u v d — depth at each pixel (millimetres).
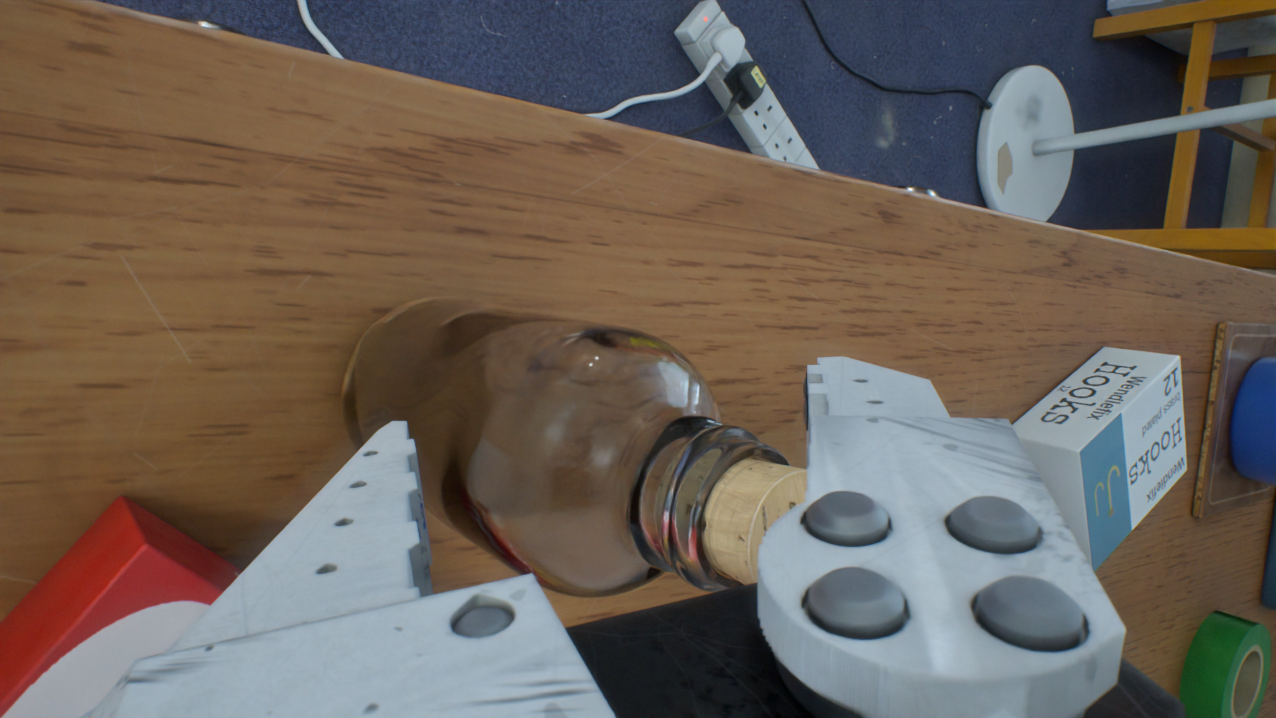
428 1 878
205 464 154
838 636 50
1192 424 409
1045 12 1539
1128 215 1816
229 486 157
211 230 150
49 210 136
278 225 156
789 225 233
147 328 146
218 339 152
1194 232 1492
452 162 174
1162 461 325
